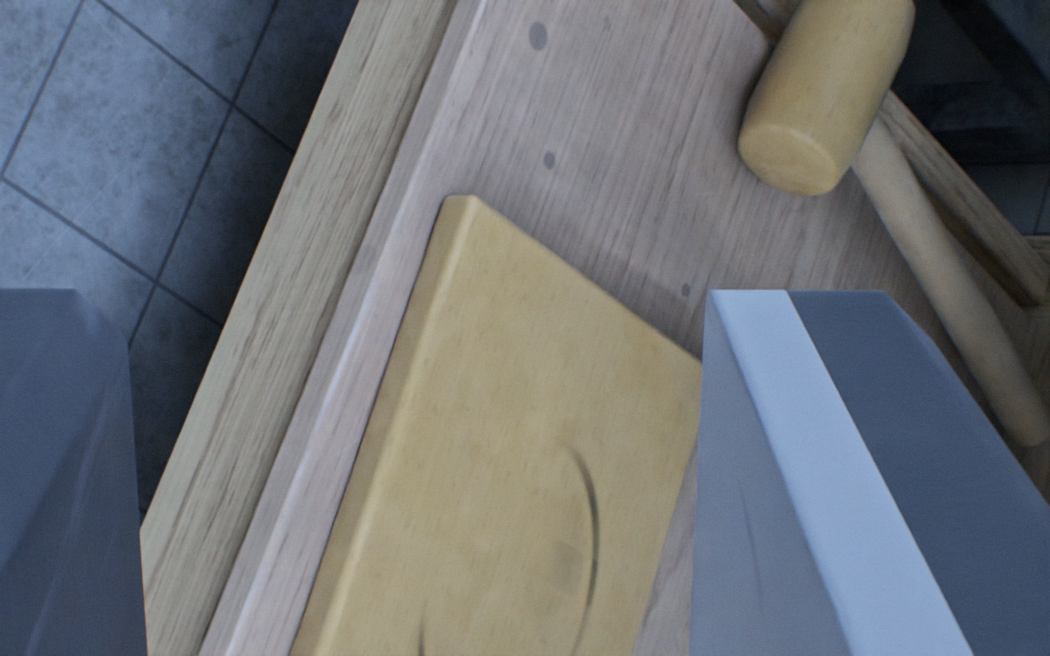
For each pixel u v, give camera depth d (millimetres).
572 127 895
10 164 986
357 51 905
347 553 788
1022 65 1271
